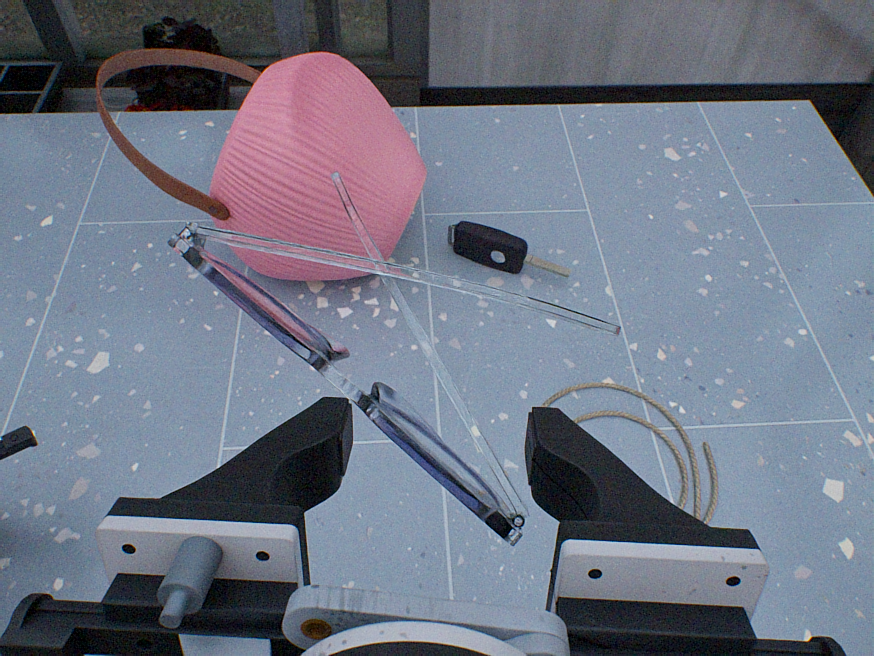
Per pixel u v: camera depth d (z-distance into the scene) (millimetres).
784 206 669
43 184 662
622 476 178
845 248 635
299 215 488
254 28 2168
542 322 573
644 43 1353
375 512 469
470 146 713
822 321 581
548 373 542
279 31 748
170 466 486
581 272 609
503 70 1385
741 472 494
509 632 124
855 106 1501
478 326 569
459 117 743
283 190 477
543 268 586
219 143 706
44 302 573
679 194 676
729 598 142
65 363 536
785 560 455
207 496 164
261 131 471
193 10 2226
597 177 688
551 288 596
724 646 138
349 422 209
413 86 1300
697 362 552
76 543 451
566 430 198
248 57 1261
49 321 561
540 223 646
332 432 193
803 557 457
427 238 630
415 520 466
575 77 1407
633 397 530
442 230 637
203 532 140
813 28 1347
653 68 1400
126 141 493
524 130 732
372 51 1267
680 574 140
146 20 2182
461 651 113
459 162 697
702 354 557
